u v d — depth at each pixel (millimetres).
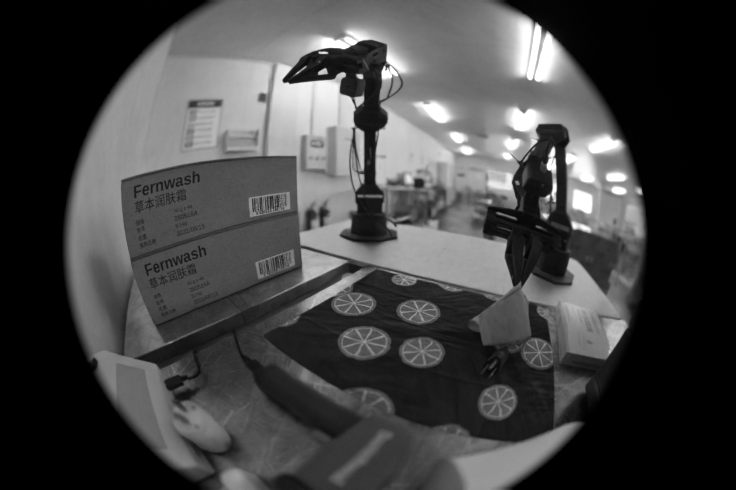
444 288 389
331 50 237
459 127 4774
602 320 147
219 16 443
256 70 1583
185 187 247
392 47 1483
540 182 178
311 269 489
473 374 180
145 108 565
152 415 52
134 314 213
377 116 516
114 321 164
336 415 116
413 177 5686
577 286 308
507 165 8523
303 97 2318
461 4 447
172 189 226
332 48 230
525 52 692
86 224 110
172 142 1184
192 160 1458
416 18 828
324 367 215
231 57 1206
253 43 1088
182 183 240
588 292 263
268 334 265
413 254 603
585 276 343
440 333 265
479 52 1113
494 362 166
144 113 584
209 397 134
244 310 319
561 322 190
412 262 546
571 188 6054
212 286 322
